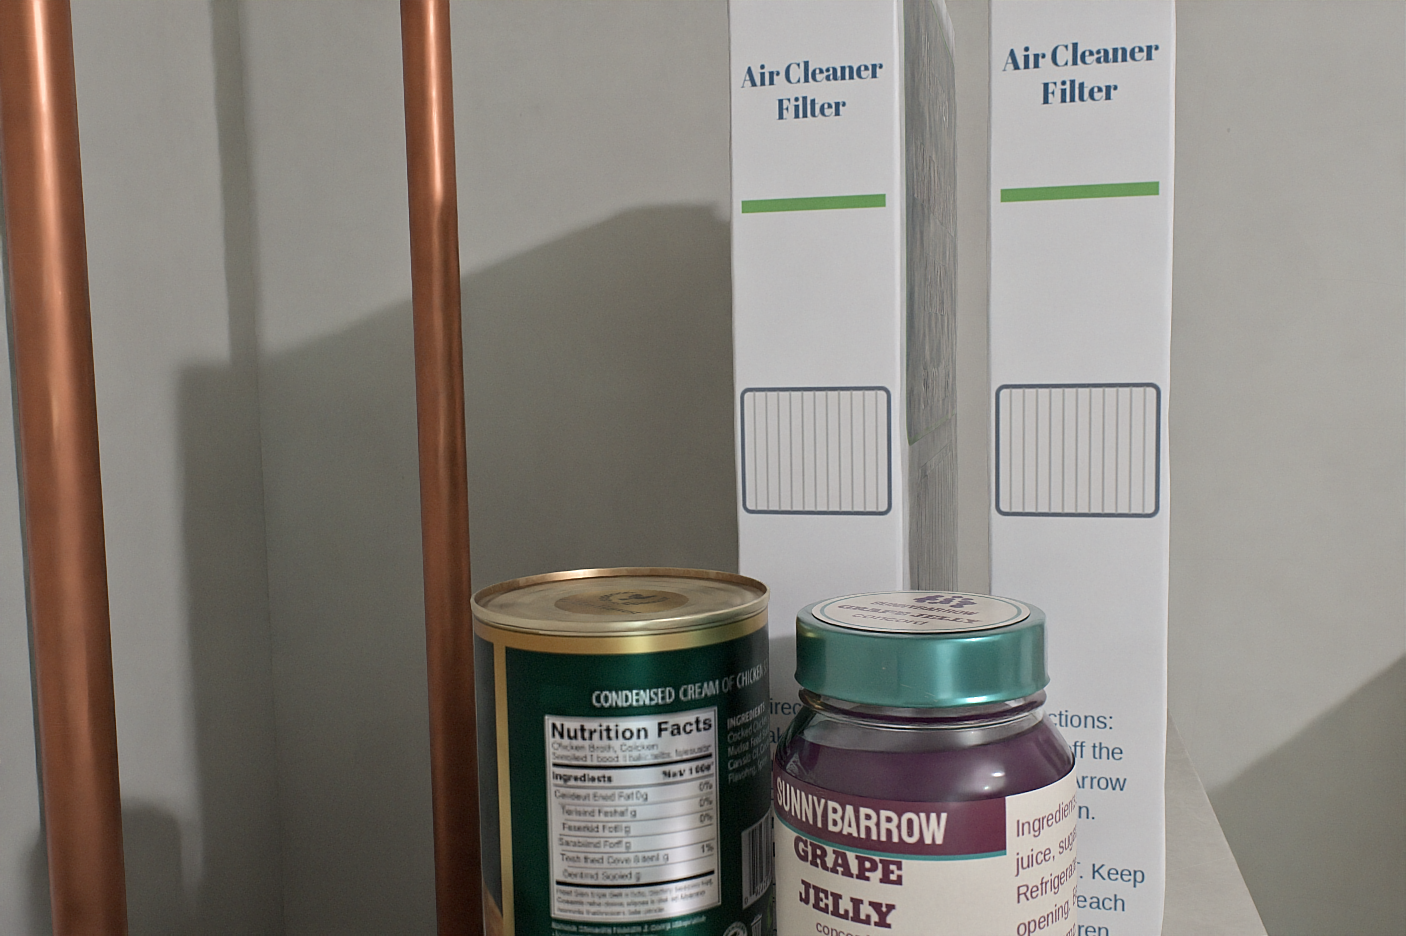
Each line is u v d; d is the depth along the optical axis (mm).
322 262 790
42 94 404
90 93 661
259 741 809
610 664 320
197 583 747
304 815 828
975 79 700
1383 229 664
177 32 729
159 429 714
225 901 775
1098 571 362
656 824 324
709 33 728
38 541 416
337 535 805
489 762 341
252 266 800
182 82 733
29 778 620
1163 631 360
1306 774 697
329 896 829
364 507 799
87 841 426
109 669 431
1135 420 356
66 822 424
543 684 324
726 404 745
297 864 832
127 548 688
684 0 729
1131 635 362
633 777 322
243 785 792
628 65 739
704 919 332
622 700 320
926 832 291
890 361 369
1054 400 361
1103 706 365
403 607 800
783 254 373
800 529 379
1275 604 692
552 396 767
